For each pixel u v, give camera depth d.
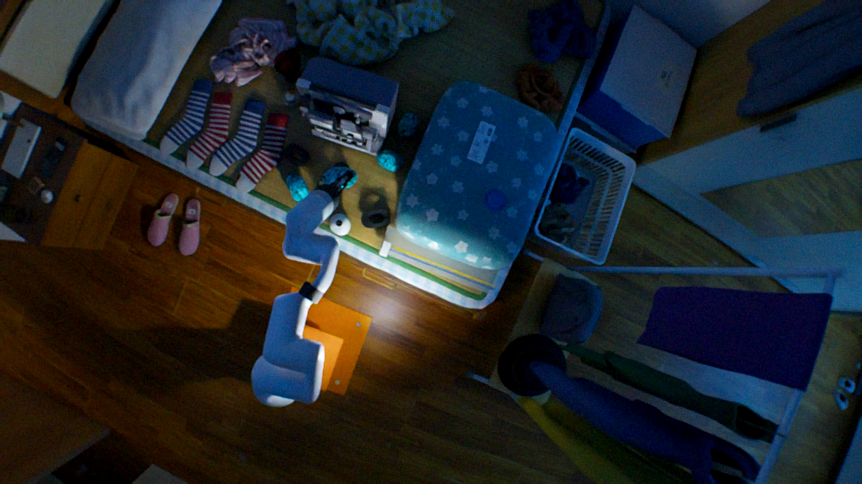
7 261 1.633
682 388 0.711
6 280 1.628
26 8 0.880
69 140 1.248
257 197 1.376
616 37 1.660
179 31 1.243
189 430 1.769
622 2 1.675
